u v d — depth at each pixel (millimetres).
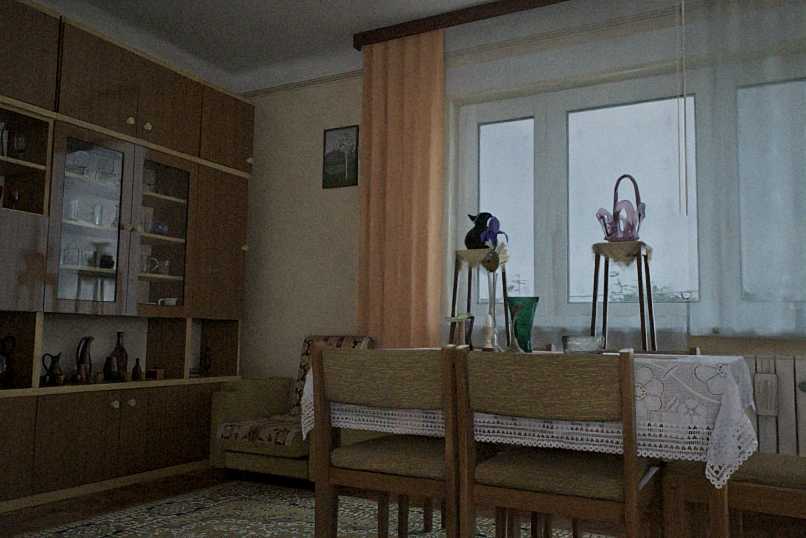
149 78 3797
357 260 4540
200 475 3867
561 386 1726
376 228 4295
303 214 4789
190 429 3984
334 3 4047
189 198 4031
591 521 3034
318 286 4672
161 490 3485
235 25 4358
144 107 3761
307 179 4799
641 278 3258
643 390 1755
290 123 4918
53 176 3271
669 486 1914
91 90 3469
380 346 4214
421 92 4201
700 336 3503
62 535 2672
